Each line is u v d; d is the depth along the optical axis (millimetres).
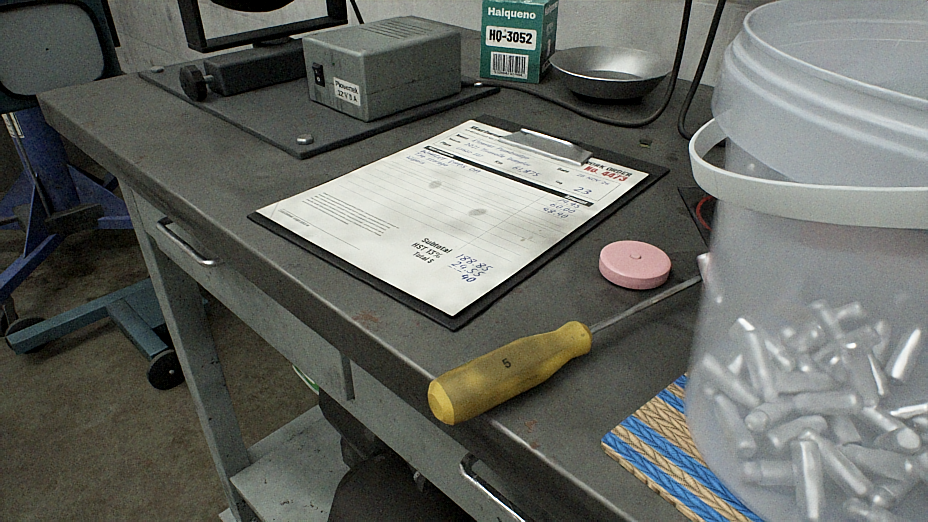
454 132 663
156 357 1540
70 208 1979
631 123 689
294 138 640
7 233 2237
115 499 1323
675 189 567
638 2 856
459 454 481
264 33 816
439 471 517
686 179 585
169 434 1473
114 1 2195
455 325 397
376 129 667
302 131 656
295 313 466
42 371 1646
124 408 1540
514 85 778
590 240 491
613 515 292
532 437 326
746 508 287
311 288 435
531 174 581
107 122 697
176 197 552
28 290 1948
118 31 2285
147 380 1622
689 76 848
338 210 518
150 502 1318
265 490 1153
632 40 885
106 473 1378
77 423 1498
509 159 608
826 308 356
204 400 1058
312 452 1227
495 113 728
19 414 1519
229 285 702
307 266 458
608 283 442
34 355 1698
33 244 1866
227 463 1156
